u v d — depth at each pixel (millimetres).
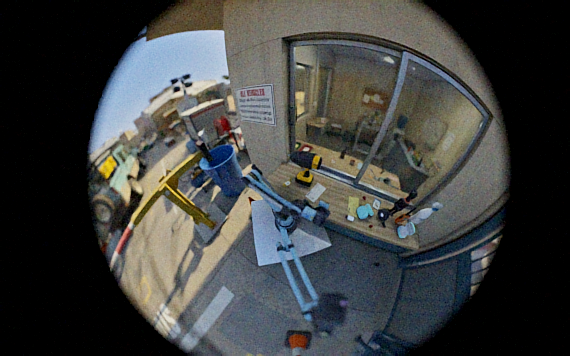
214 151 1613
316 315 104
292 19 217
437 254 449
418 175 1181
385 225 564
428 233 586
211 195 1813
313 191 763
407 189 1433
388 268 965
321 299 138
